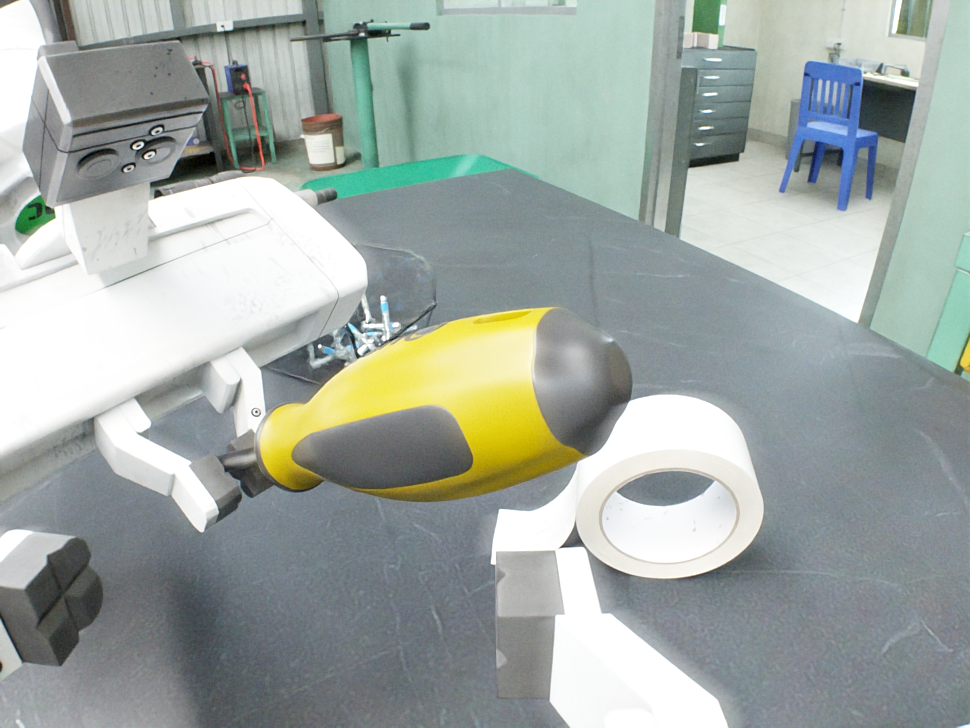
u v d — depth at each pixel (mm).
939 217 1153
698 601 320
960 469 394
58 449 179
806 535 355
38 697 265
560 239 787
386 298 534
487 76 2632
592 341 99
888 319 1340
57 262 183
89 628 304
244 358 210
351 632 310
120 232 178
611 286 662
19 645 85
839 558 338
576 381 97
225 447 442
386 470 115
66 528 369
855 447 423
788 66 4324
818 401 473
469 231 820
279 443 151
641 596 325
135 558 350
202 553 355
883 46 3590
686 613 314
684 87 2188
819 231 2938
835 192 3570
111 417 174
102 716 260
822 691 267
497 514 382
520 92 2445
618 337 567
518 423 98
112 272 195
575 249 756
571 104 2178
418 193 983
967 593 305
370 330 579
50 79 122
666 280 674
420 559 352
